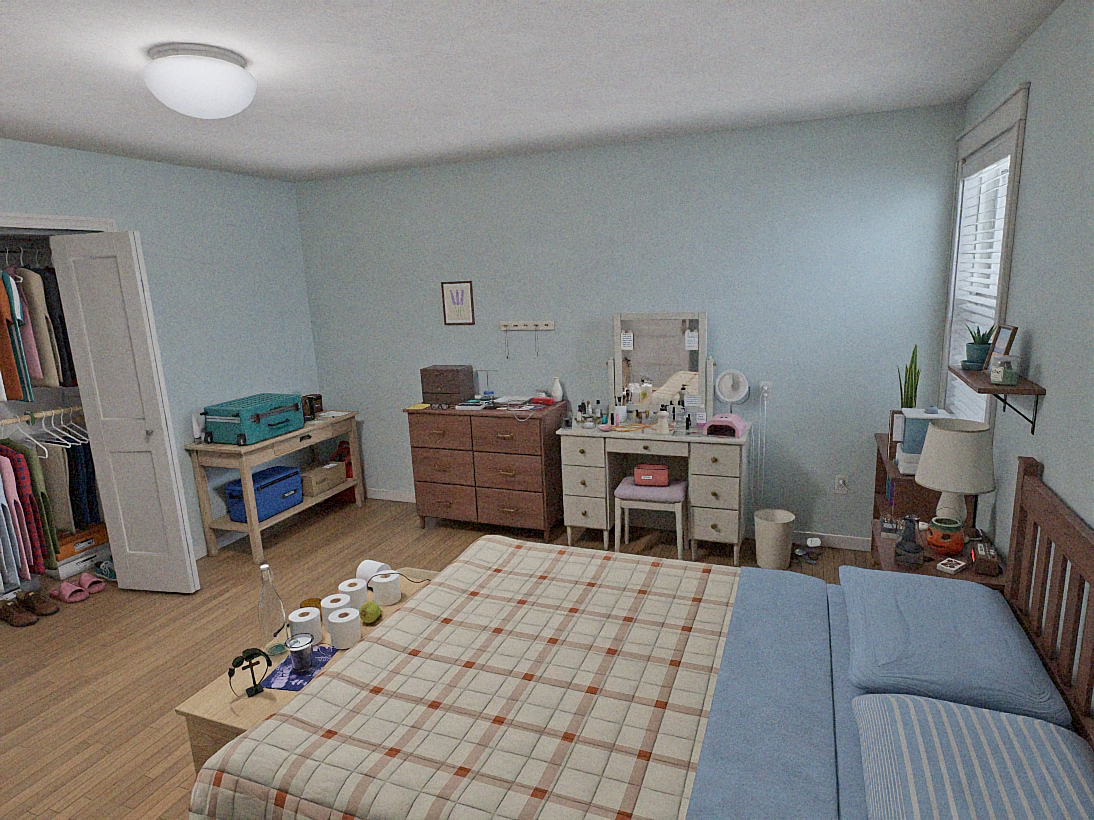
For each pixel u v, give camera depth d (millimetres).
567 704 1692
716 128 3556
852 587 2063
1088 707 1532
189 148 3458
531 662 1882
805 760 1463
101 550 4115
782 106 3122
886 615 1818
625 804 1362
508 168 4139
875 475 3563
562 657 1899
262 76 2323
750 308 3770
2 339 3348
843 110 3264
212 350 4173
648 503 3682
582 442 3848
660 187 3815
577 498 3939
